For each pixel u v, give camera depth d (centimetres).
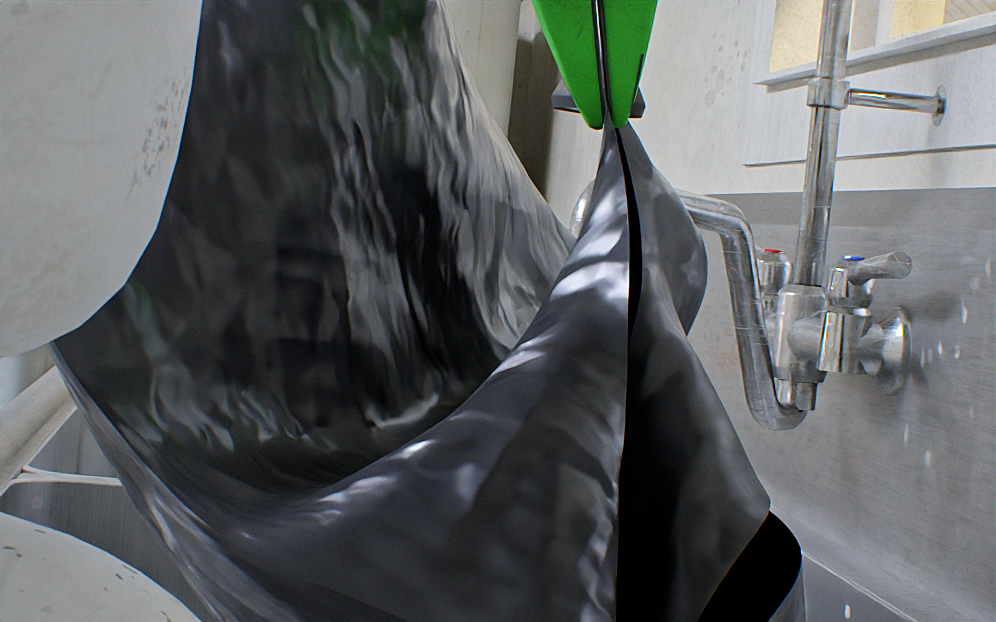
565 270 64.4
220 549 57.7
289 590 57.2
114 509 136.8
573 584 57.2
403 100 70.4
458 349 72.5
